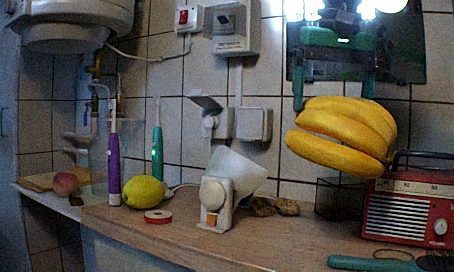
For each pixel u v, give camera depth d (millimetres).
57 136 1234
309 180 782
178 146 997
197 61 940
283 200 676
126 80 1110
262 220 640
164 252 530
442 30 579
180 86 979
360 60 450
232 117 872
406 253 446
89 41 864
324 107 467
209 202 566
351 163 397
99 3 785
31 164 1137
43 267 1178
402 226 477
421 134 629
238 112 822
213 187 563
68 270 1288
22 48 1053
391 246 481
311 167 778
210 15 906
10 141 1108
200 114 946
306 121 454
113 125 682
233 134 882
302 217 658
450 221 427
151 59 1040
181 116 985
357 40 439
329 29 438
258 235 557
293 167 803
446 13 568
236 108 881
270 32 811
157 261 585
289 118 801
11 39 1091
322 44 444
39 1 718
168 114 1012
